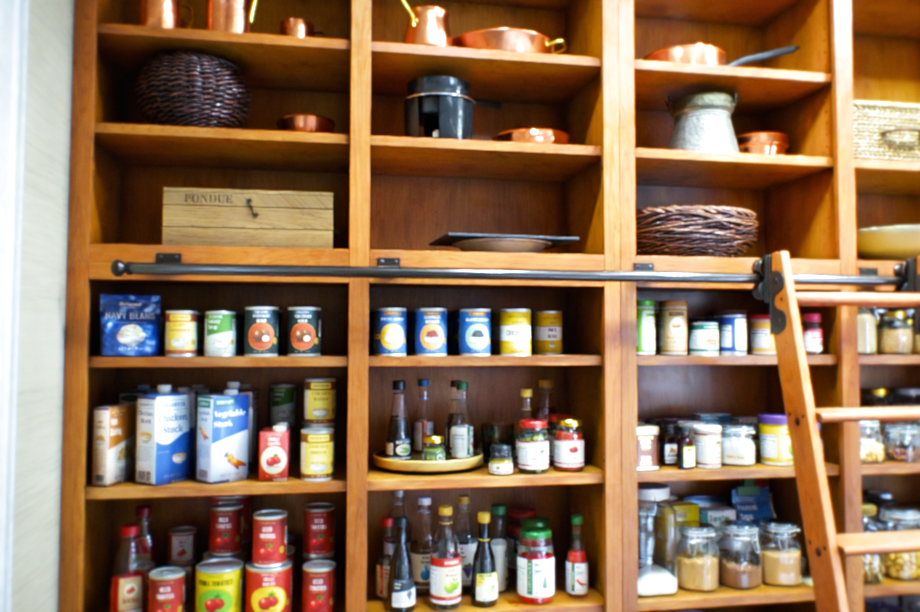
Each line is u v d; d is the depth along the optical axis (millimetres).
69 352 1657
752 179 2201
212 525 1855
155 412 1709
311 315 1790
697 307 2308
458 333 1956
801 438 1710
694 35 2348
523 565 1868
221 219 1779
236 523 1860
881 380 2406
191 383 2045
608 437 1861
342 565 2092
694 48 1996
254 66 1934
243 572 1859
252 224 1789
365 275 1701
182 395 1771
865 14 2290
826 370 2064
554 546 2197
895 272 1959
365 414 1761
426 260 1803
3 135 1286
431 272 1725
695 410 2292
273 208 1799
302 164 2025
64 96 1639
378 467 1958
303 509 2080
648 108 2282
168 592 1702
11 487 1302
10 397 1303
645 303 1932
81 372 1659
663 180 2220
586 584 1914
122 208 2035
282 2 2134
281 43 1789
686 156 1954
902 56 2473
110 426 1700
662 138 2314
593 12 2037
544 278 1773
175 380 2038
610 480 1856
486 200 2209
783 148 2171
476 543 1959
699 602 1905
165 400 1731
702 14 2296
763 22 2352
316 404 1879
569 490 2188
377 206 2154
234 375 2065
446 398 2163
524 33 1902
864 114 2095
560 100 2207
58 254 1614
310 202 1813
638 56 2312
